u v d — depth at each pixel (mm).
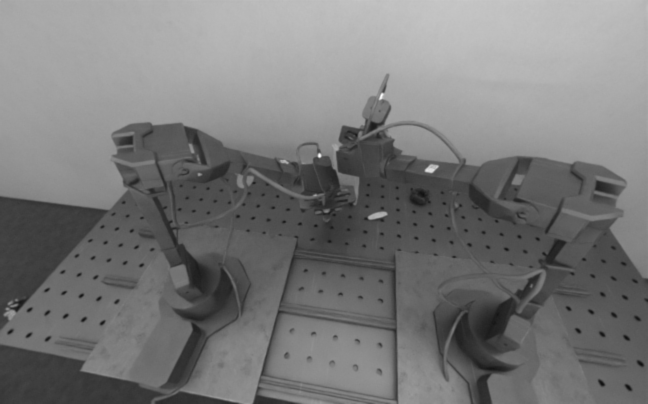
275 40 753
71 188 1592
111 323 585
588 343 574
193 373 521
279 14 701
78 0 751
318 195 469
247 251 703
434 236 760
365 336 587
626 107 748
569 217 248
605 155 875
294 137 1019
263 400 1076
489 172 325
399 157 426
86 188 1564
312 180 491
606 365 547
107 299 646
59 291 661
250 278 652
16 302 1331
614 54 656
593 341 576
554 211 259
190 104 973
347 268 696
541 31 643
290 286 665
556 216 257
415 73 765
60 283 675
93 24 798
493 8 623
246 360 536
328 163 655
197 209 834
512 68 716
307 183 478
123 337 566
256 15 711
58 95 1037
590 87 723
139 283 646
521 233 764
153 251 735
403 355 539
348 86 826
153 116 1046
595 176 273
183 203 851
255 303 612
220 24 743
